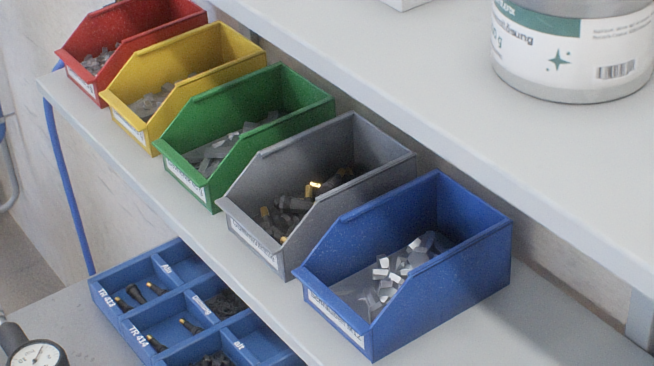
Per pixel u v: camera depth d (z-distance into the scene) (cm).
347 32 72.9
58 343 145.1
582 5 59.8
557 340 92.6
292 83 119.0
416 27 72.9
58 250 282.0
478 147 60.9
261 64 122.6
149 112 122.3
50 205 268.8
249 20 77.6
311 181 109.4
